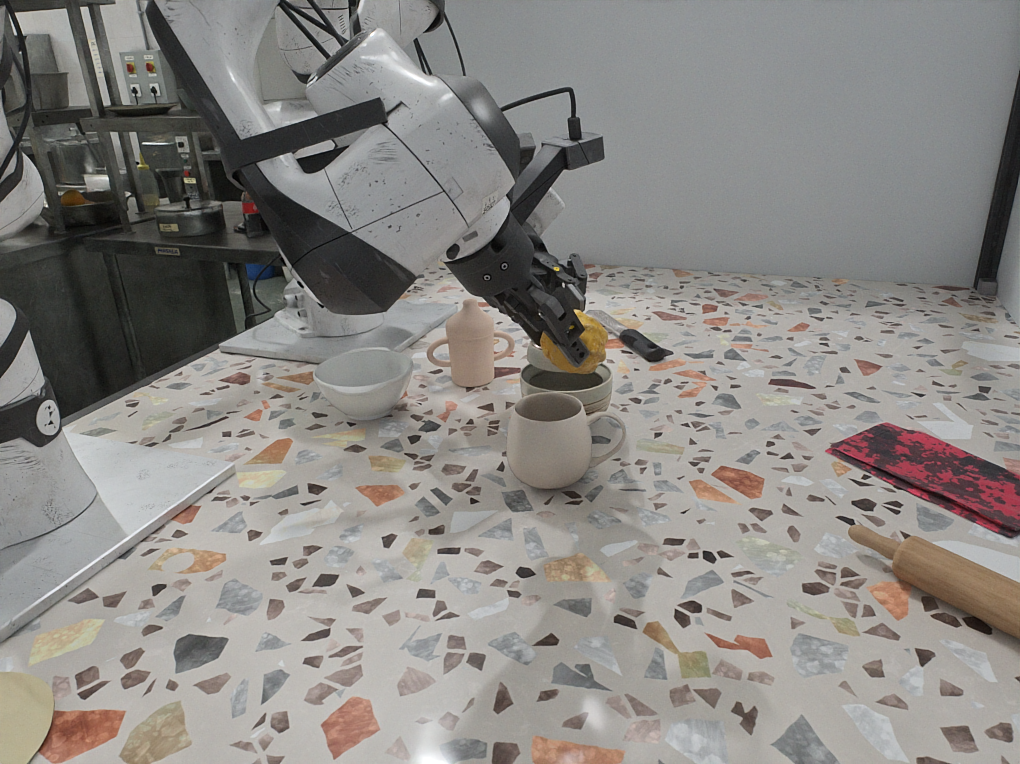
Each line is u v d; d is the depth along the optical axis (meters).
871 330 1.262
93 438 0.960
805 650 0.595
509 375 1.138
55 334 2.390
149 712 0.562
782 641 0.605
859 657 0.587
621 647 0.606
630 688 0.566
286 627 0.642
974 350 1.163
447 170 0.474
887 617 0.626
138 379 2.574
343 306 0.496
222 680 0.589
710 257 1.629
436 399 1.067
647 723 0.536
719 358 1.171
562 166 0.662
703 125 1.531
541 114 1.641
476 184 0.487
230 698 0.571
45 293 2.343
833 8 1.374
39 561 0.720
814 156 1.480
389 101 0.489
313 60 1.116
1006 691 0.551
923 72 1.363
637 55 1.525
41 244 2.301
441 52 1.668
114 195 2.353
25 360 0.738
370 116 0.479
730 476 0.844
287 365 1.211
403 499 0.824
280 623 0.647
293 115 1.147
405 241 0.482
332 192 0.472
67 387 2.451
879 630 0.613
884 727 0.525
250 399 1.091
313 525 0.784
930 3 1.320
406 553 0.733
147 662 0.610
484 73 1.652
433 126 0.470
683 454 0.894
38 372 0.760
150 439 0.983
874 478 0.829
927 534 0.731
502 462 0.892
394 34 0.921
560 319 0.659
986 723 0.525
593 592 0.669
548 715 0.546
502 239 0.629
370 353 1.077
